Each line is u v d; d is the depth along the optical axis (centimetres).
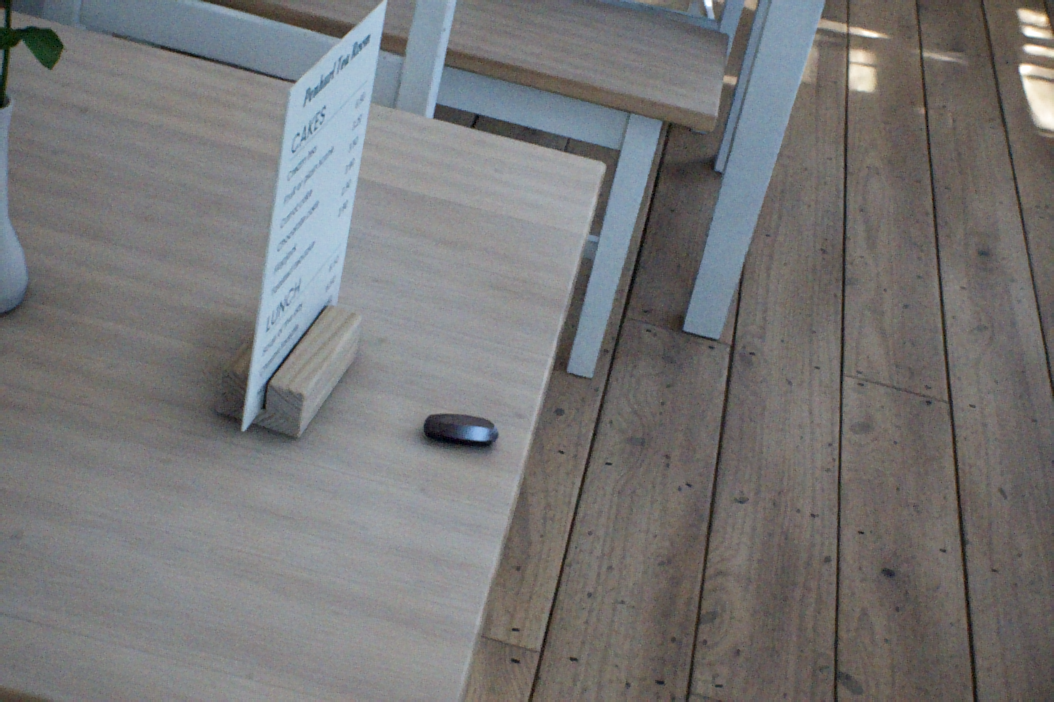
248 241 115.1
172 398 98.7
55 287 105.8
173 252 112.0
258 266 112.7
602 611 207.0
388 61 154.1
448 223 122.9
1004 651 216.4
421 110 154.4
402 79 153.7
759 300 279.9
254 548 89.3
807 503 234.6
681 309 272.1
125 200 116.3
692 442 241.4
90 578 85.0
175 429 96.4
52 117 124.1
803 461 243.0
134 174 119.6
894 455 249.2
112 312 104.8
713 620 209.8
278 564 88.7
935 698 206.1
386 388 104.0
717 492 232.6
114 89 129.8
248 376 93.5
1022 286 303.9
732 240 256.1
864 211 316.4
